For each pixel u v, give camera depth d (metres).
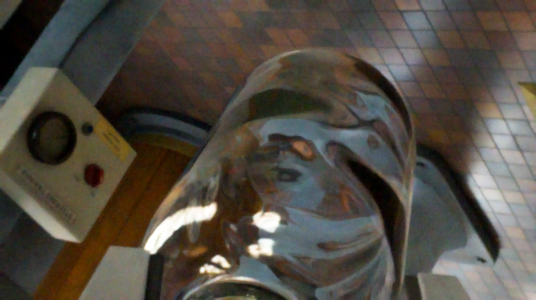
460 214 2.581
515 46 1.998
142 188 2.875
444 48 2.106
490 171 2.418
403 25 2.105
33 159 1.636
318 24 2.240
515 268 2.768
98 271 0.139
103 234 2.820
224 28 2.431
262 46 2.420
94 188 1.738
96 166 1.730
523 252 2.673
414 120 2.385
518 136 2.247
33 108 1.628
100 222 2.858
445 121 2.329
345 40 2.244
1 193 1.695
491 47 2.034
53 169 1.668
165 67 2.728
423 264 2.592
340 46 2.272
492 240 2.696
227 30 2.432
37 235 3.215
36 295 2.818
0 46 3.026
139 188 2.877
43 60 1.792
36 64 1.790
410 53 2.174
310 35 2.290
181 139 2.932
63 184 1.686
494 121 2.241
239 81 2.609
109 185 1.763
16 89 1.681
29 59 1.808
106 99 3.066
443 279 0.147
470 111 2.251
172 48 2.625
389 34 2.153
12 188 1.648
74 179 1.703
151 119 2.972
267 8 2.279
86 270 2.764
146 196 2.857
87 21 1.830
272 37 2.368
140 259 0.142
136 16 1.884
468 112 2.258
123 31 1.863
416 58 2.179
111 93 3.015
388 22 2.120
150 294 0.137
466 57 2.098
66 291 2.745
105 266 0.140
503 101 2.165
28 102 1.638
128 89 2.941
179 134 2.936
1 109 1.664
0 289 1.574
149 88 2.874
